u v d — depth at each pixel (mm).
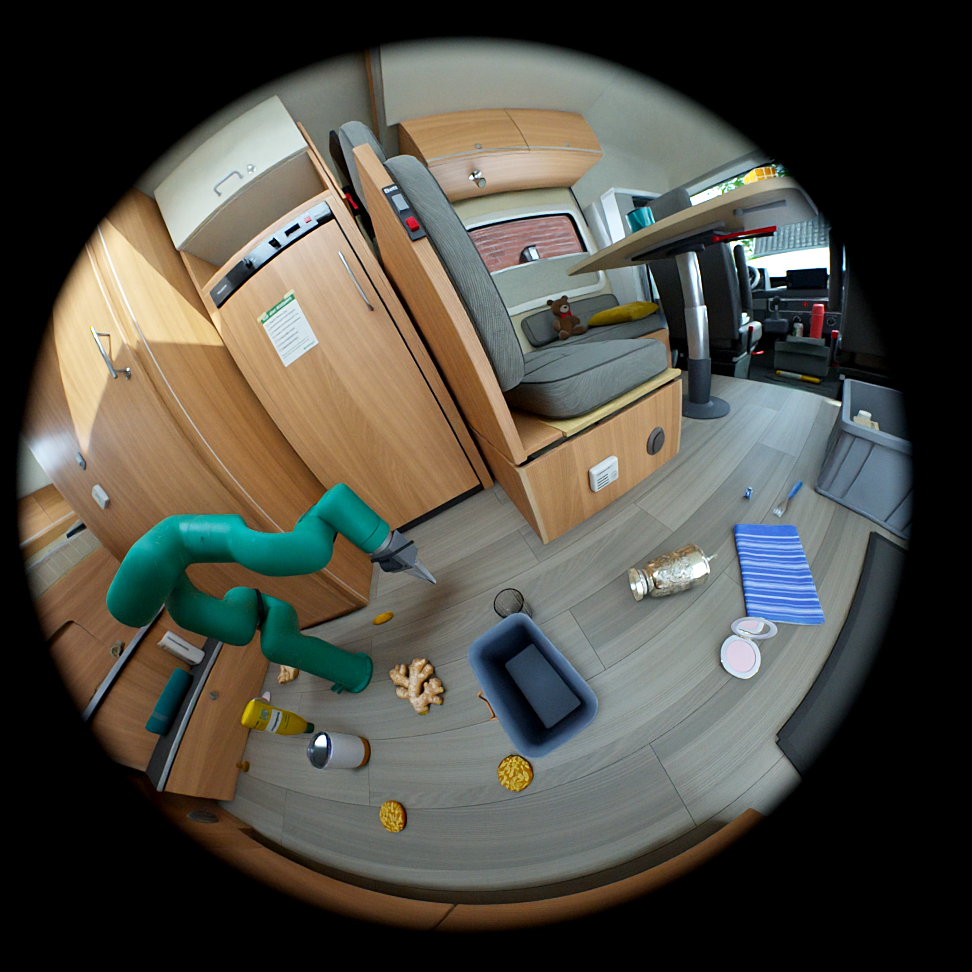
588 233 838
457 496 936
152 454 258
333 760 201
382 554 394
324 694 424
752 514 288
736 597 220
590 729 210
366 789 197
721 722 105
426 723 313
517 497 637
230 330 409
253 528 435
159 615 413
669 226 228
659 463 560
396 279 479
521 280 1004
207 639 488
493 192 635
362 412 674
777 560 190
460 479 876
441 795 181
